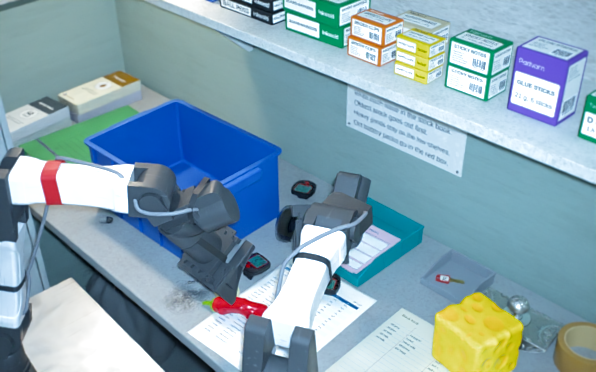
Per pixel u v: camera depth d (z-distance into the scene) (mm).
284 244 1579
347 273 1461
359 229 1146
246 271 1475
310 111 1729
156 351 2408
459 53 1131
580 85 1066
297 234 1283
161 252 1572
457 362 1219
